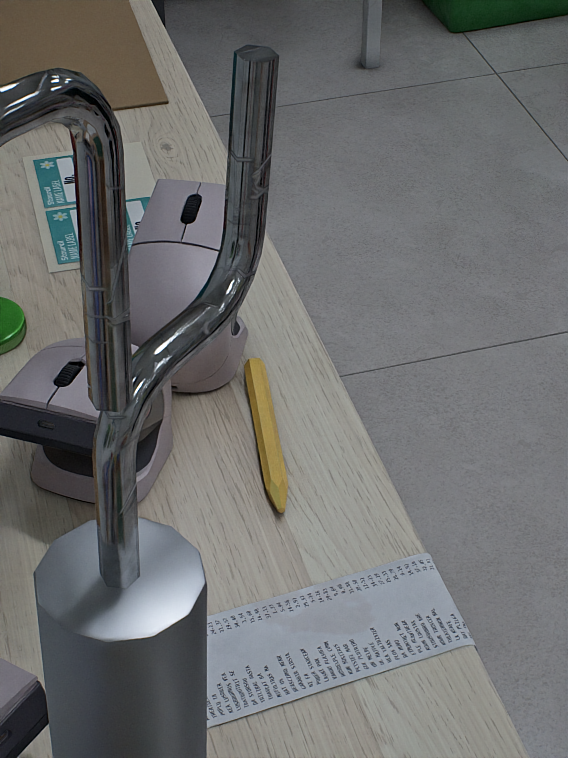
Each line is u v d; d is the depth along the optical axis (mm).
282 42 3036
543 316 2345
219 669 695
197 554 160
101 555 154
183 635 154
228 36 3055
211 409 836
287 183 2635
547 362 2259
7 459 805
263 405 822
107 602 154
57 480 781
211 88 2892
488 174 2659
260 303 911
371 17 2877
